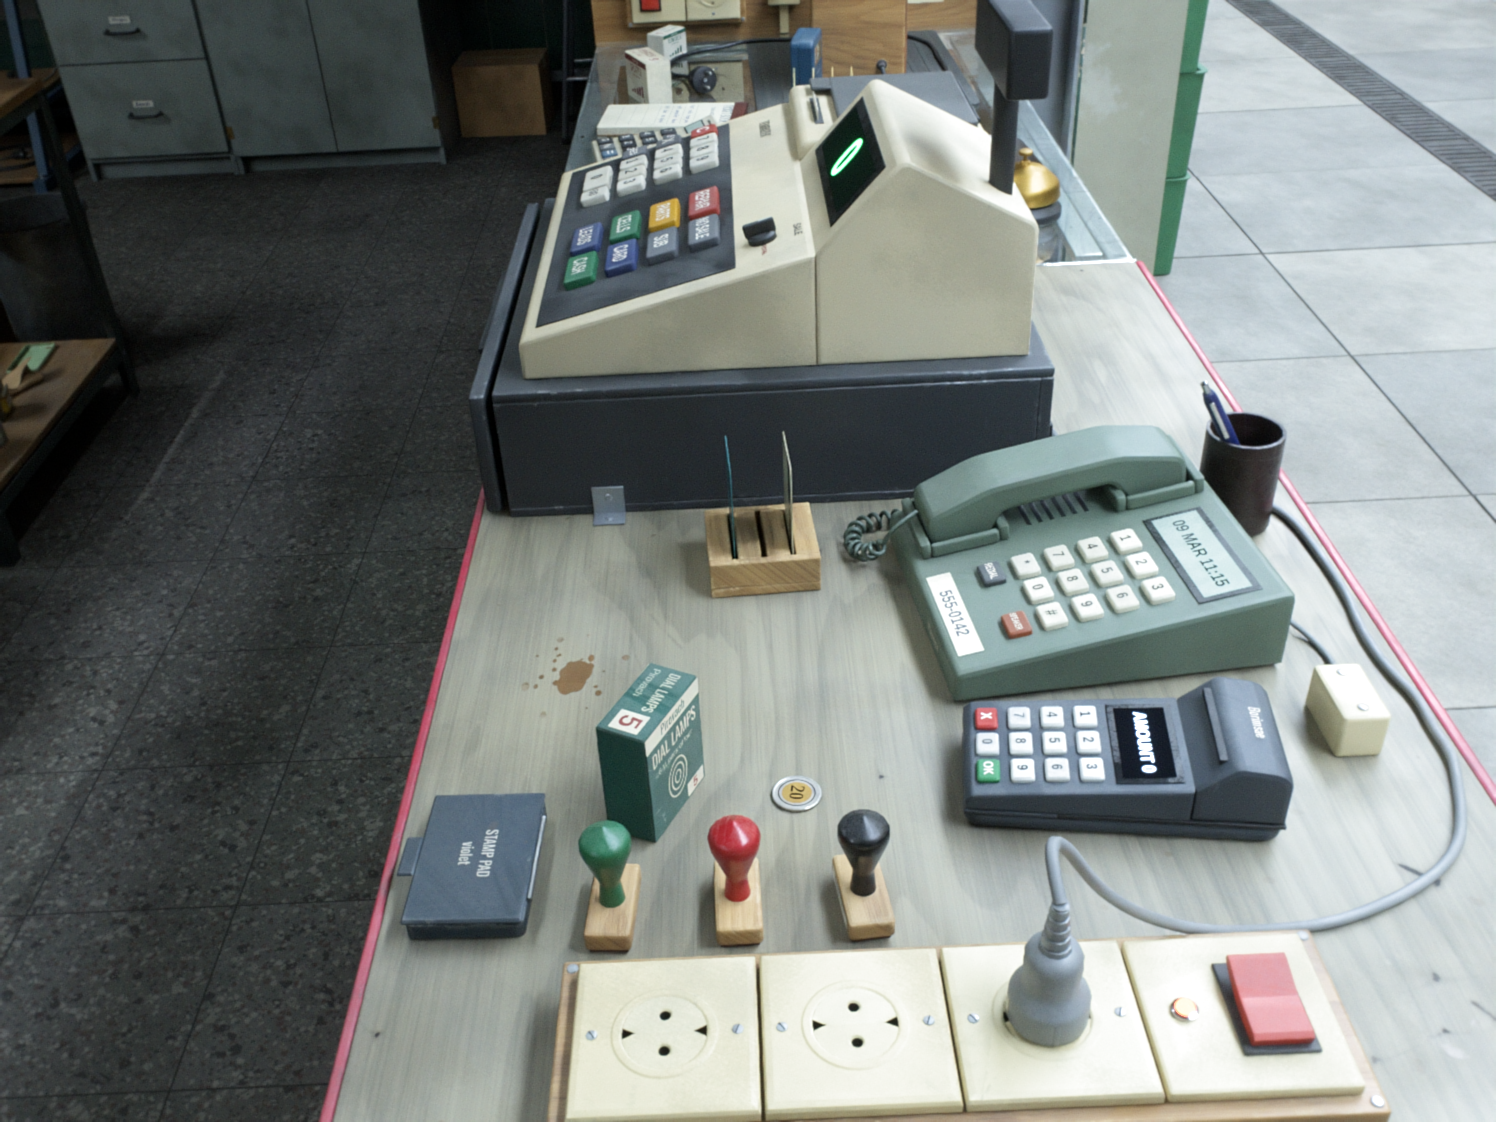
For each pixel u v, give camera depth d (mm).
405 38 4423
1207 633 850
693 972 656
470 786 820
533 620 954
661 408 1014
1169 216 3557
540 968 707
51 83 4750
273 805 2146
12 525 2867
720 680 891
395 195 4436
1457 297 3467
